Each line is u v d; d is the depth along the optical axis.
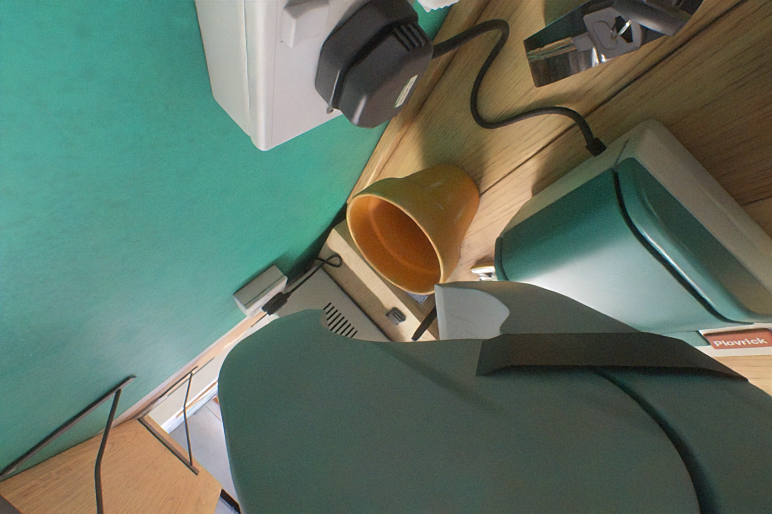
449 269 0.296
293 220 0.394
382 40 0.112
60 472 0.447
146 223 0.177
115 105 0.110
